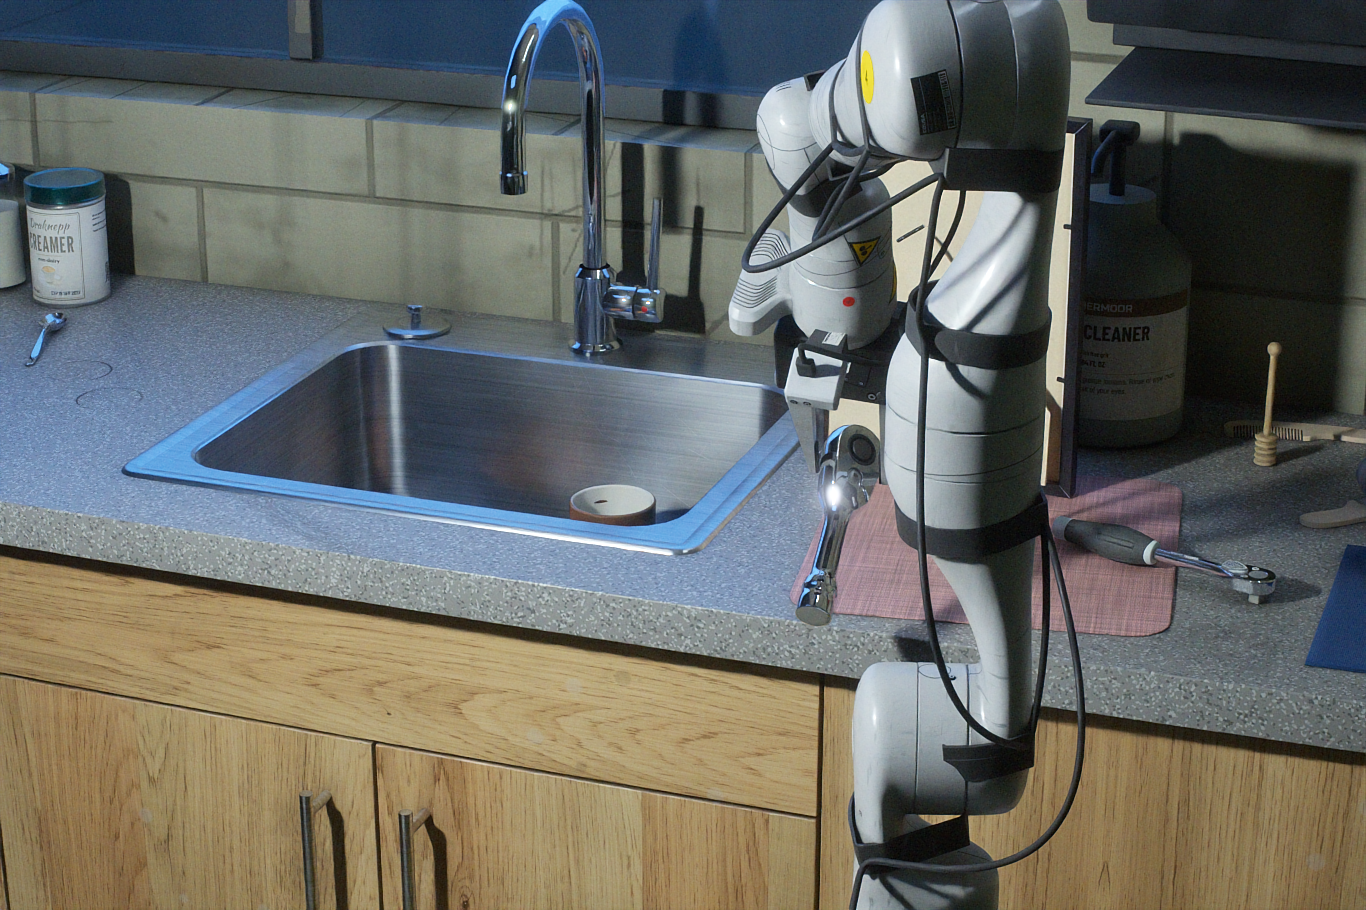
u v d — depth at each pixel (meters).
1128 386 2.413
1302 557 2.206
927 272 1.507
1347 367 2.516
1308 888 2.059
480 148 2.762
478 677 2.264
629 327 2.767
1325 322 2.510
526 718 2.260
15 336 2.757
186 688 2.376
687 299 2.734
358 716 2.320
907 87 1.453
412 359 2.725
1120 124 2.402
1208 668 2.010
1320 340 2.517
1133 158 2.526
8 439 2.476
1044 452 2.303
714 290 2.720
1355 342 2.505
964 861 1.701
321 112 2.828
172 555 2.285
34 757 2.465
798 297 1.905
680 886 2.260
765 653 2.114
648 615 2.140
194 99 2.890
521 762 2.276
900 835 1.674
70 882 2.498
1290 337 2.526
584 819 2.272
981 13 1.463
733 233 2.694
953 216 2.296
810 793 2.187
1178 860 2.090
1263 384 2.550
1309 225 2.486
